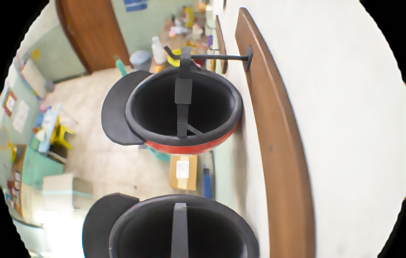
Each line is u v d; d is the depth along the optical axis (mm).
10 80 587
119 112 320
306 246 93
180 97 228
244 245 244
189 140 281
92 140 1807
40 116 1401
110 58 2142
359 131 67
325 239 86
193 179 863
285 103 145
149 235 301
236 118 308
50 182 1137
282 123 142
